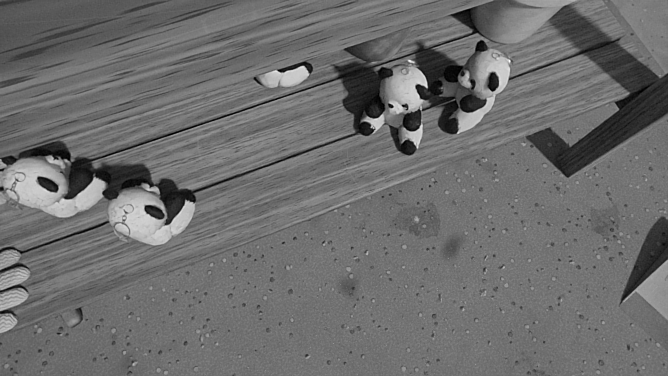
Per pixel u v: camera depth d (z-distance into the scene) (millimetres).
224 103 667
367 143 655
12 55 91
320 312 828
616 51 729
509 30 681
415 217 896
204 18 101
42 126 173
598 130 813
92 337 797
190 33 104
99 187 594
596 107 699
